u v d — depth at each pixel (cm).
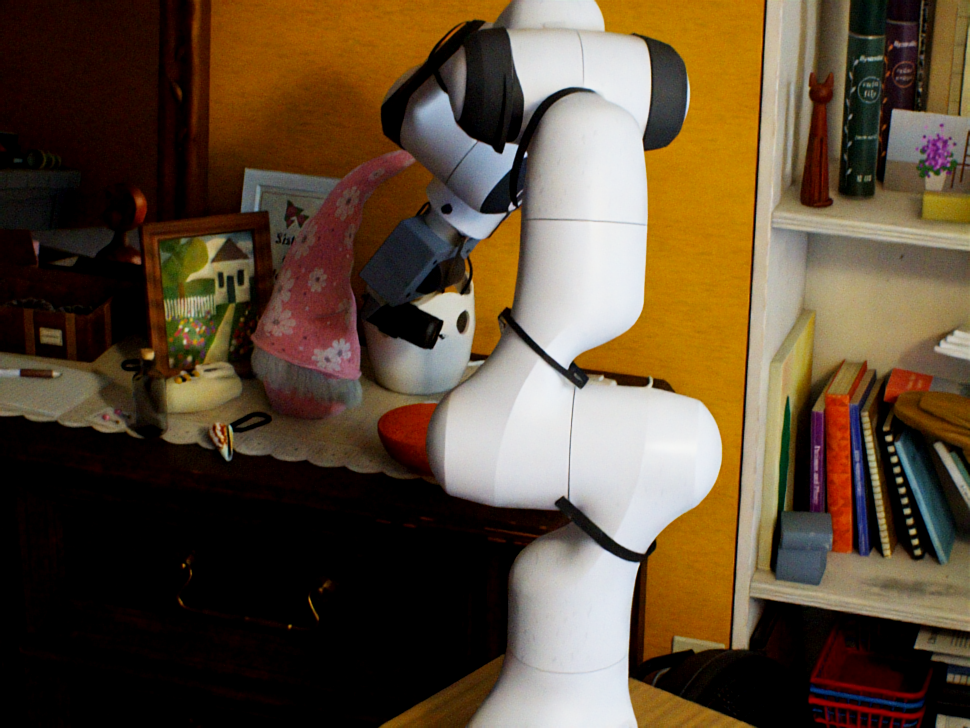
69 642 277.5
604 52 207.9
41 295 301.6
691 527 298.5
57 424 274.8
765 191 279.3
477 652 260.1
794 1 277.2
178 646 273.6
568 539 206.9
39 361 292.8
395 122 247.5
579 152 199.2
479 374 203.3
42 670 280.6
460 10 284.0
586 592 204.2
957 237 273.2
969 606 292.7
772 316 289.3
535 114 202.1
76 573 277.2
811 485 302.9
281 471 263.2
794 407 302.9
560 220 199.3
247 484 260.8
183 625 274.0
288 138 297.9
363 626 266.2
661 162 282.4
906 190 287.5
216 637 272.4
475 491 202.6
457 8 284.1
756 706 272.6
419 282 261.1
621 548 202.4
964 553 306.6
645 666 278.9
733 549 297.6
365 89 292.0
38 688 281.2
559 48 207.2
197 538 269.6
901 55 285.2
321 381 273.2
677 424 199.8
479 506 255.3
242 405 280.3
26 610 278.0
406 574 261.8
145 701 279.1
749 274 283.7
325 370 272.4
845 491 302.9
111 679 277.1
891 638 323.1
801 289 306.1
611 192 199.2
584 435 199.6
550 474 200.2
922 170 286.8
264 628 270.9
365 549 260.0
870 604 293.8
